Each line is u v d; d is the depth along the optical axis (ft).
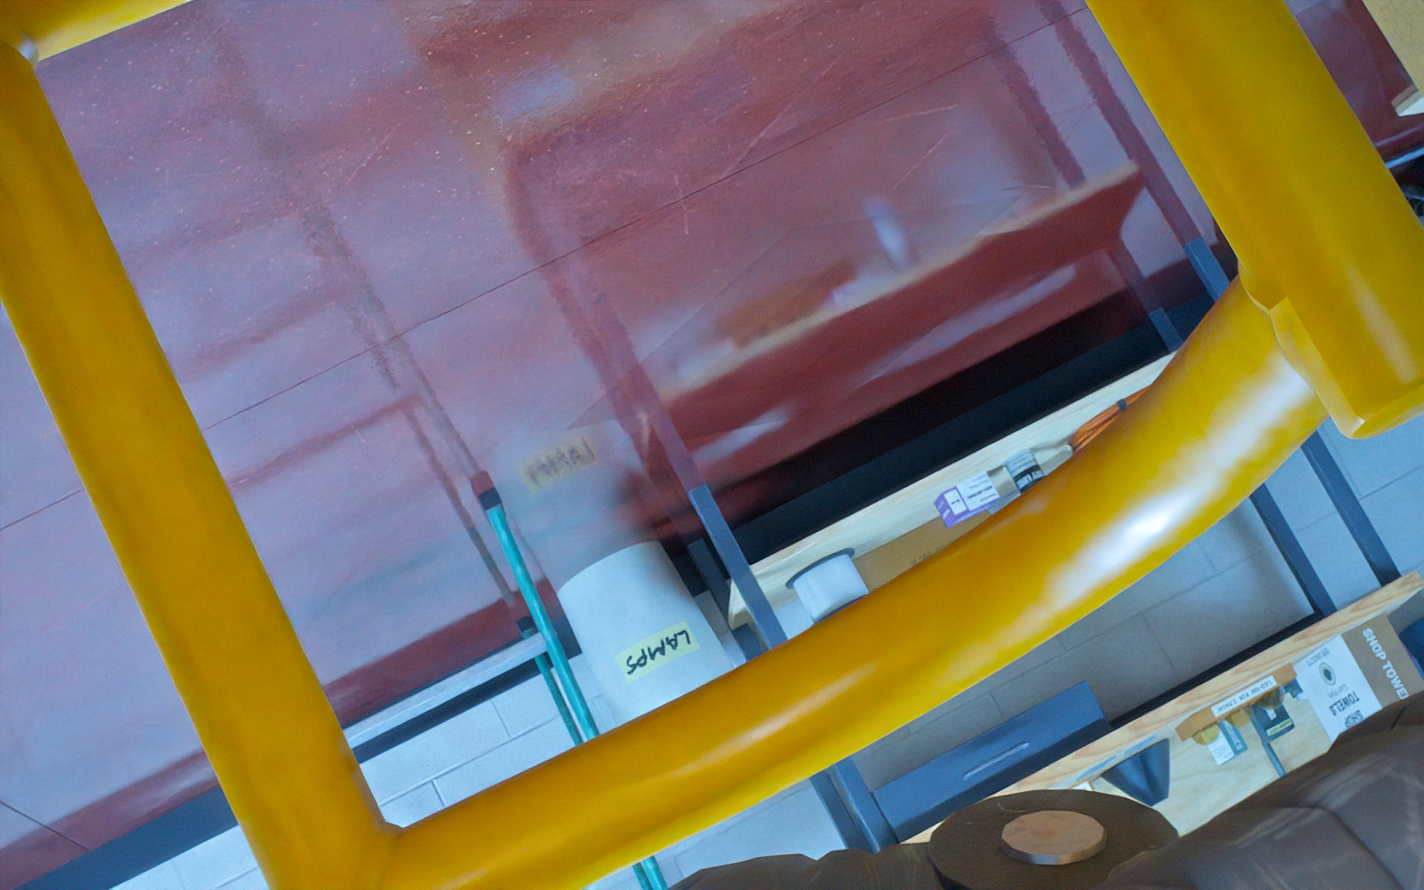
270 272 10.825
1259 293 3.867
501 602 18.296
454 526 15.866
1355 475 20.062
